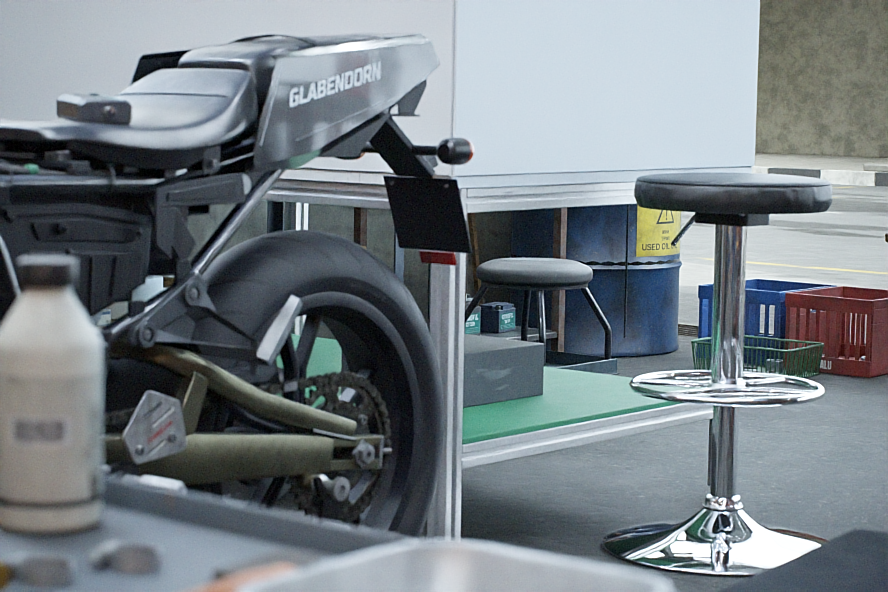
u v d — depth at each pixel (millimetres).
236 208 2737
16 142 2606
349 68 2872
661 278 6736
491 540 3940
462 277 3672
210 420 2778
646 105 4035
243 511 1118
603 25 3906
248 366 2815
